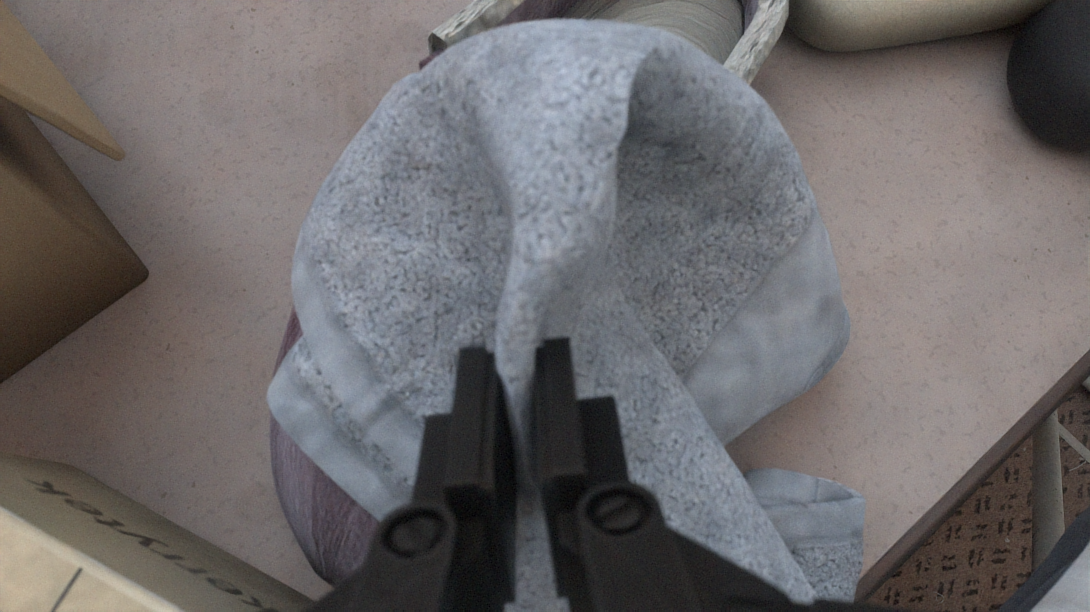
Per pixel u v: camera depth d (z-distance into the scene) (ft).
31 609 0.495
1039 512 1.893
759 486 0.764
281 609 0.645
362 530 0.658
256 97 0.938
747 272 0.658
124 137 0.916
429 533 0.350
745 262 0.655
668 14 0.930
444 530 0.358
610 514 0.351
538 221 0.423
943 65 0.977
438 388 0.606
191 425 0.810
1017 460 3.184
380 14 0.981
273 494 0.789
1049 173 0.931
